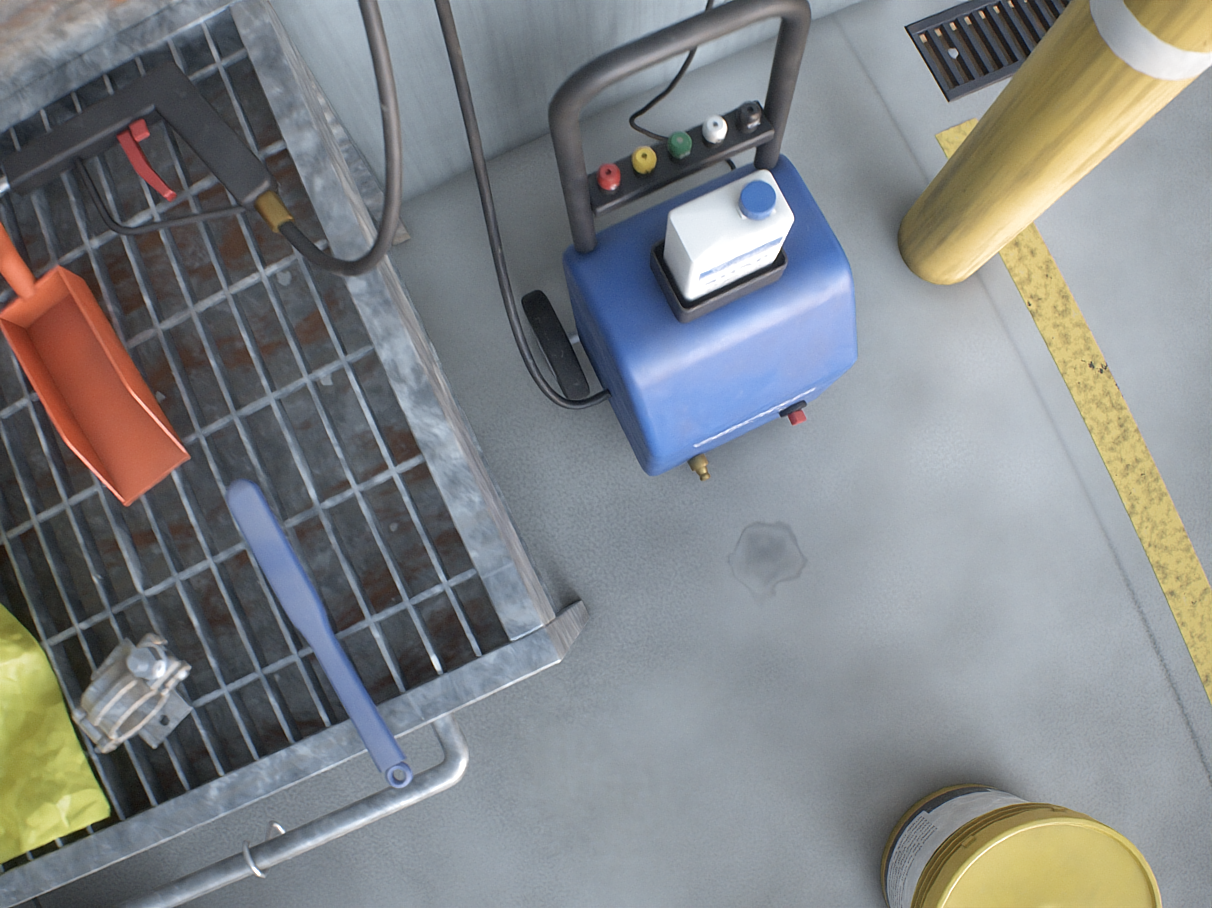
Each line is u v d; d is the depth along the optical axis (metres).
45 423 0.930
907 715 1.678
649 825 1.660
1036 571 1.700
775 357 1.286
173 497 1.009
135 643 0.895
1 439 1.022
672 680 1.683
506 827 1.659
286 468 1.005
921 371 1.732
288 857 0.944
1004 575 1.700
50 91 0.943
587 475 1.714
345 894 1.647
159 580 1.003
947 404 1.727
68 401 0.914
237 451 1.009
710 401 1.303
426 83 1.416
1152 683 1.682
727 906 1.647
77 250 0.933
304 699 0.988
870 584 1.698
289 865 1.651
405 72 1.361
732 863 1.654
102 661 0.912
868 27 1.792
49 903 1.639
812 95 1.778
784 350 1.283
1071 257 1.752
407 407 0.913
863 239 1.753
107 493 0.918
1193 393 1.730
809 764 1.670
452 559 0.992
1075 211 1.760
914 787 1.666
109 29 0.936
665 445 1.337
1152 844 1.655
